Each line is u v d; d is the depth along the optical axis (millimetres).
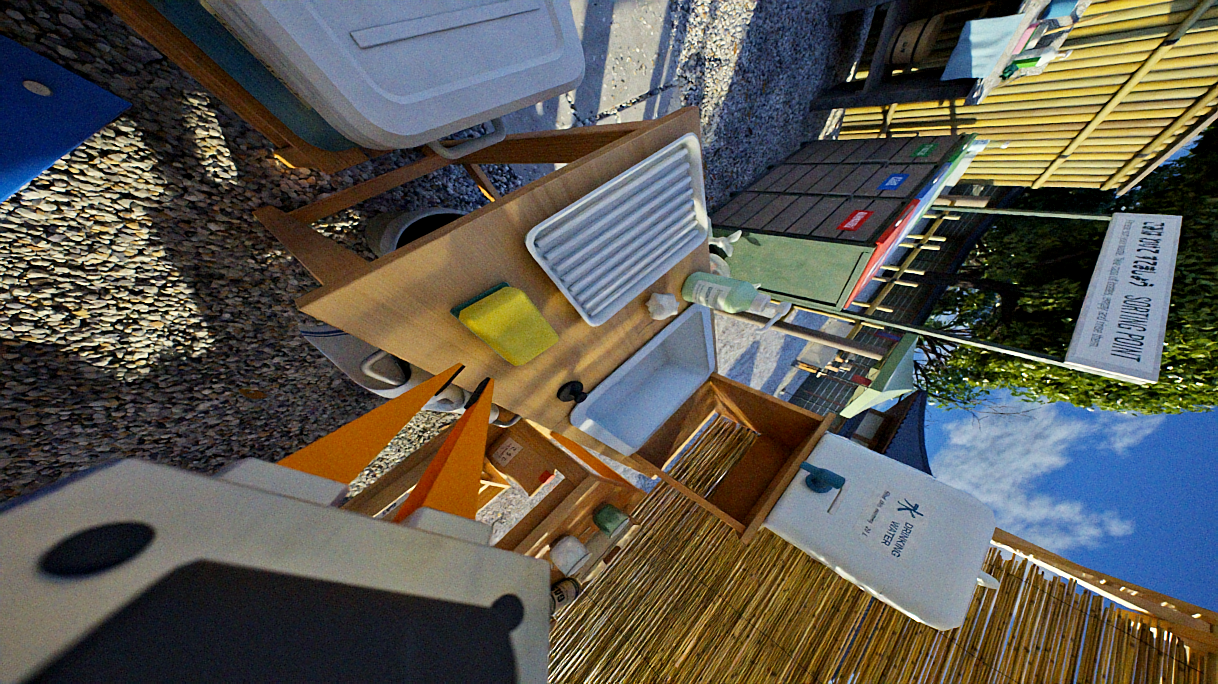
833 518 597
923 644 732
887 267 1924
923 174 1410
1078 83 1573
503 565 59
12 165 423
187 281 582
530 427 858
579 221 300
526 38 292
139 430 638
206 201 553
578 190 294
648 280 428
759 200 1590
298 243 336
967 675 688
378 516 811
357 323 224
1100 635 686
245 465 58
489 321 263
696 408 1031
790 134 1908
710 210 1702
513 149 517
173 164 512
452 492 84
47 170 445
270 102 344
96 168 471
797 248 1351
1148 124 1561
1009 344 11692
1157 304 1171
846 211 1343
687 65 1119
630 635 861
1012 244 12420
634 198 335
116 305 552
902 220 1203
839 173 1597
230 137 536
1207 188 9973
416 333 258
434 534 56
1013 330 11901
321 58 217
